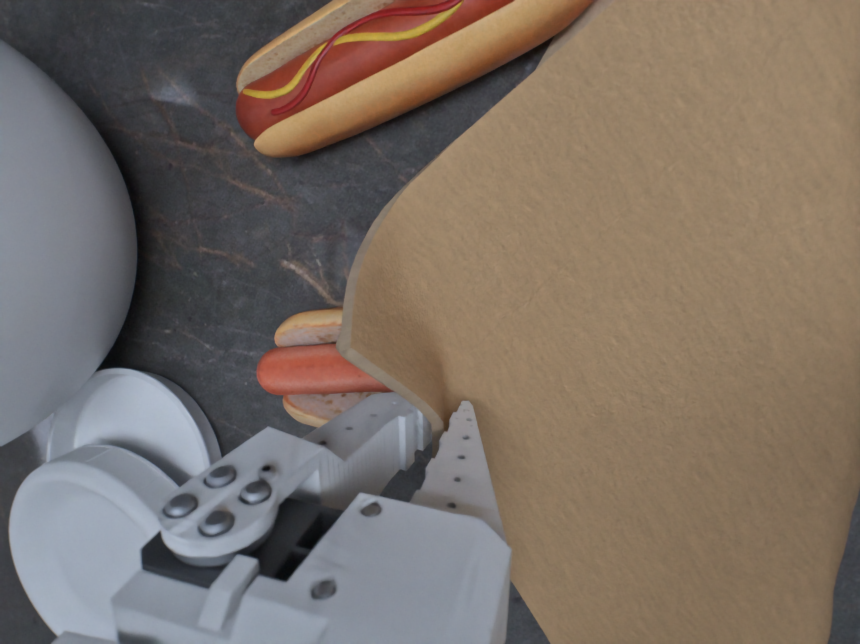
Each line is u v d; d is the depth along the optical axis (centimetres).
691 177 13.3
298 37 21.2
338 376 20.5
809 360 14.0
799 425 14.5
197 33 26.2
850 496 15.2
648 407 16.1
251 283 26.0
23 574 28.1
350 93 20.5
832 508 15.0
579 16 20.1
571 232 15.3
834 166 12.5
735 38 11.9
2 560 32.9
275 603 9.3
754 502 15.5
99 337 23.6
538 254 16.1
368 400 17.1
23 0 29.7
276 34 24.8
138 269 28.2
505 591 11.0
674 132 13.1
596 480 17.6
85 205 21.5
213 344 26.9
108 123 28.3
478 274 16.8
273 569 10.5
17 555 27.9
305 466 12.3
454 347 17.7
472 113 22.1
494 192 15.6
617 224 14.7
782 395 14.4
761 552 15.7
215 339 26.9
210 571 10.5
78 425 29.9
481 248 16.5
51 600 28.4
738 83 12.2
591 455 17.4
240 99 22.1
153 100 27.3
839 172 12.5
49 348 20.9
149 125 27.4
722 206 13.3
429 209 16.0
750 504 15.5
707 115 12.7
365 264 15.0
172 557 10.8
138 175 27.8
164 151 27.2
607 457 17.1
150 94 27.3
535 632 22.5
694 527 16.4
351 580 9.8
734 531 15.9
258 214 25.7
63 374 22.4
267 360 21.3
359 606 9.3
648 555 17.4
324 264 24.7
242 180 25.9
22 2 29.7
